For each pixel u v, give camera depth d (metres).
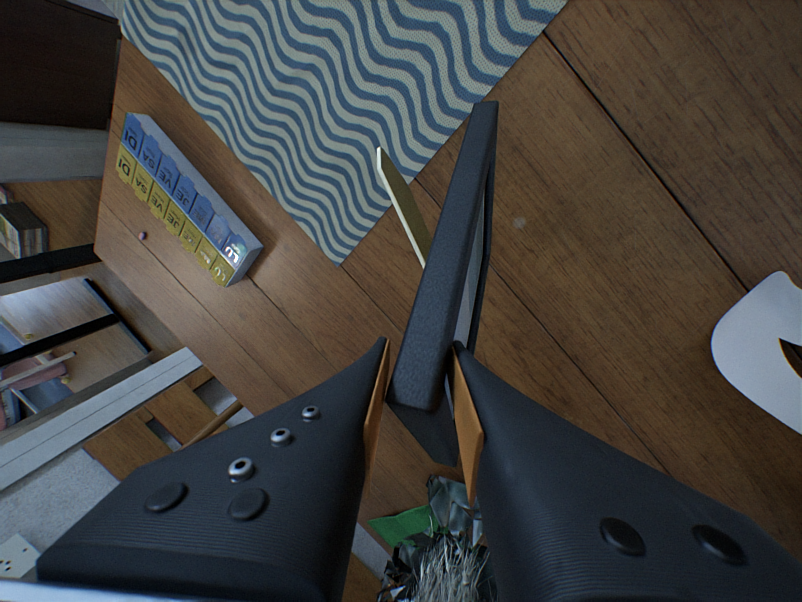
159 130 0.368
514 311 0.298
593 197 0.236
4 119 1.034
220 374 0.560
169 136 0.371
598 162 0.226
